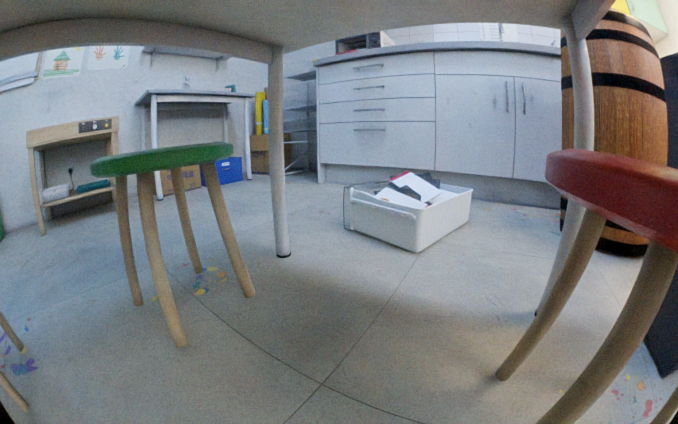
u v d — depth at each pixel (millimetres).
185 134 1801
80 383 142
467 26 1440
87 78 941
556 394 178
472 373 275
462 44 1050
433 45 1133
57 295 304
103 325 296
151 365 256
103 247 628
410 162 1400
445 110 1229
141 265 562
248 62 2219
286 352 346
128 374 218
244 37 467
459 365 297
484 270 568
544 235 738
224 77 2022
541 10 240
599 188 67
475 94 1121
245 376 286
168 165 271
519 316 375
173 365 272
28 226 641
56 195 708
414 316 431
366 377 298
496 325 367
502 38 1326
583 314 312
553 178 115
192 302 446
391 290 523
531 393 202
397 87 1338
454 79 1160
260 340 368
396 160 1442
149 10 243
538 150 1002
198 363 292
